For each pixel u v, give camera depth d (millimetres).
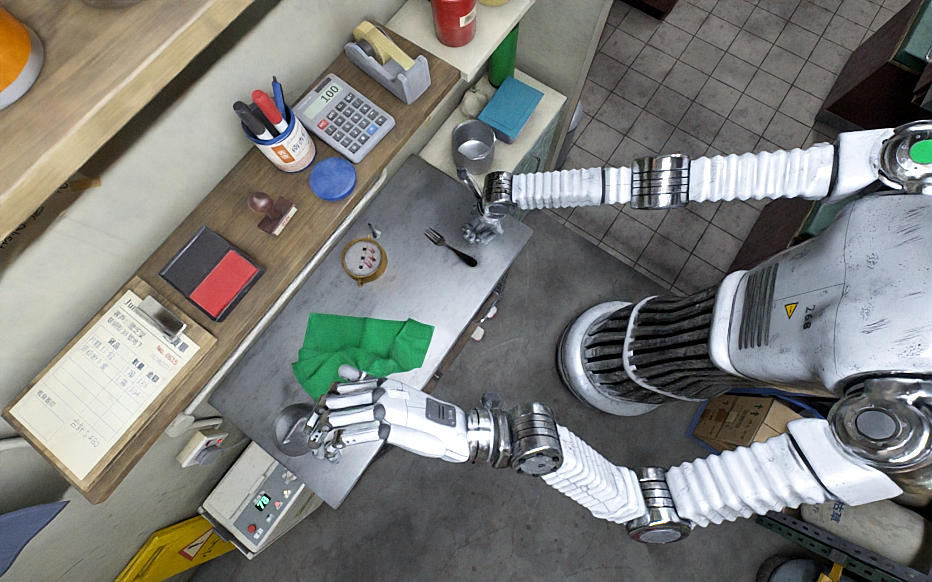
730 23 2240
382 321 985
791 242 1504
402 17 735
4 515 528
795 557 1567
